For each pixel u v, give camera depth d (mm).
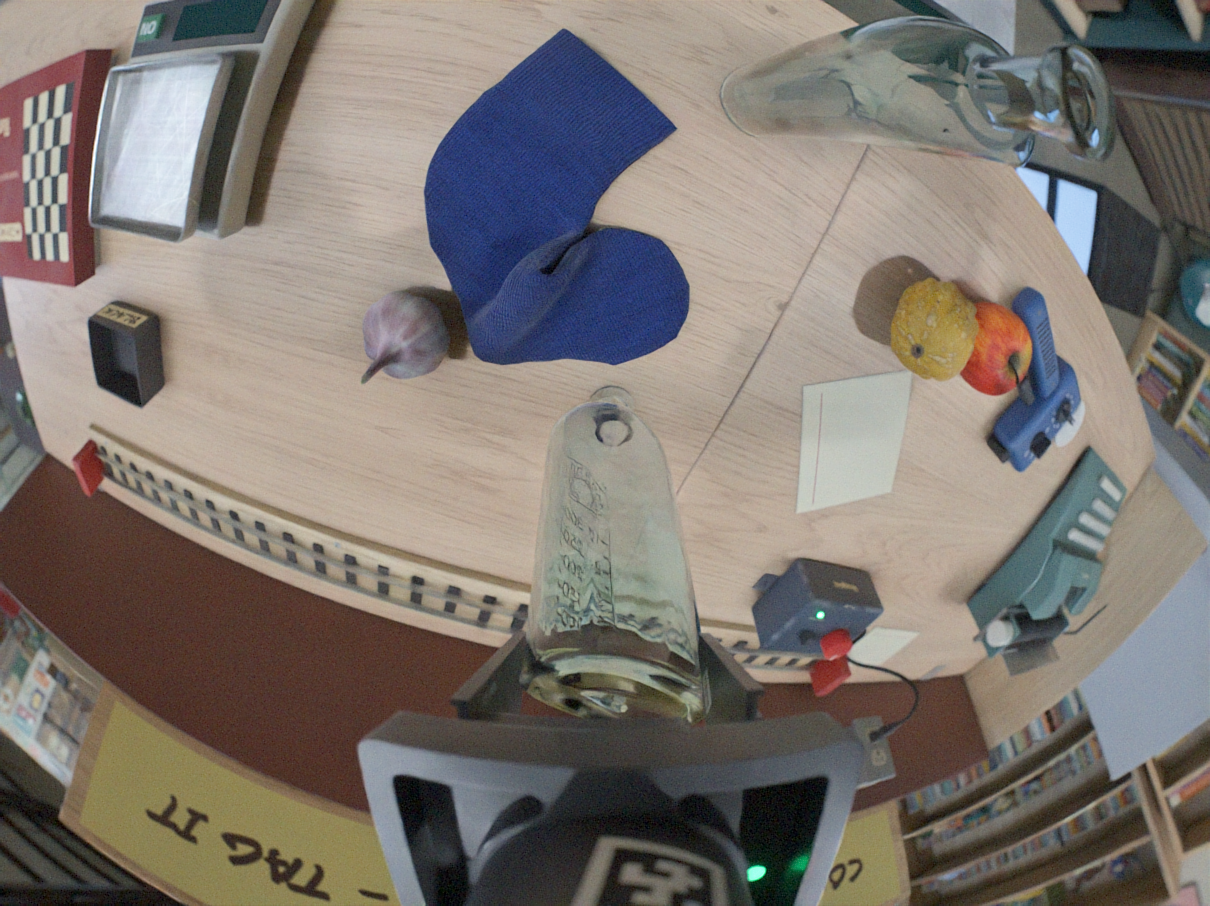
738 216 249
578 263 242
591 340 290
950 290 228
